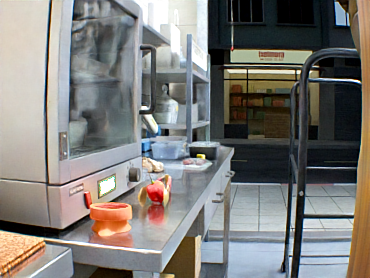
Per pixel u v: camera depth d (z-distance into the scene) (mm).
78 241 579
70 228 645
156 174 1257
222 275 2073
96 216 632
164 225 688
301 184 1284
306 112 1271
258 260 2775
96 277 1351
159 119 2488
